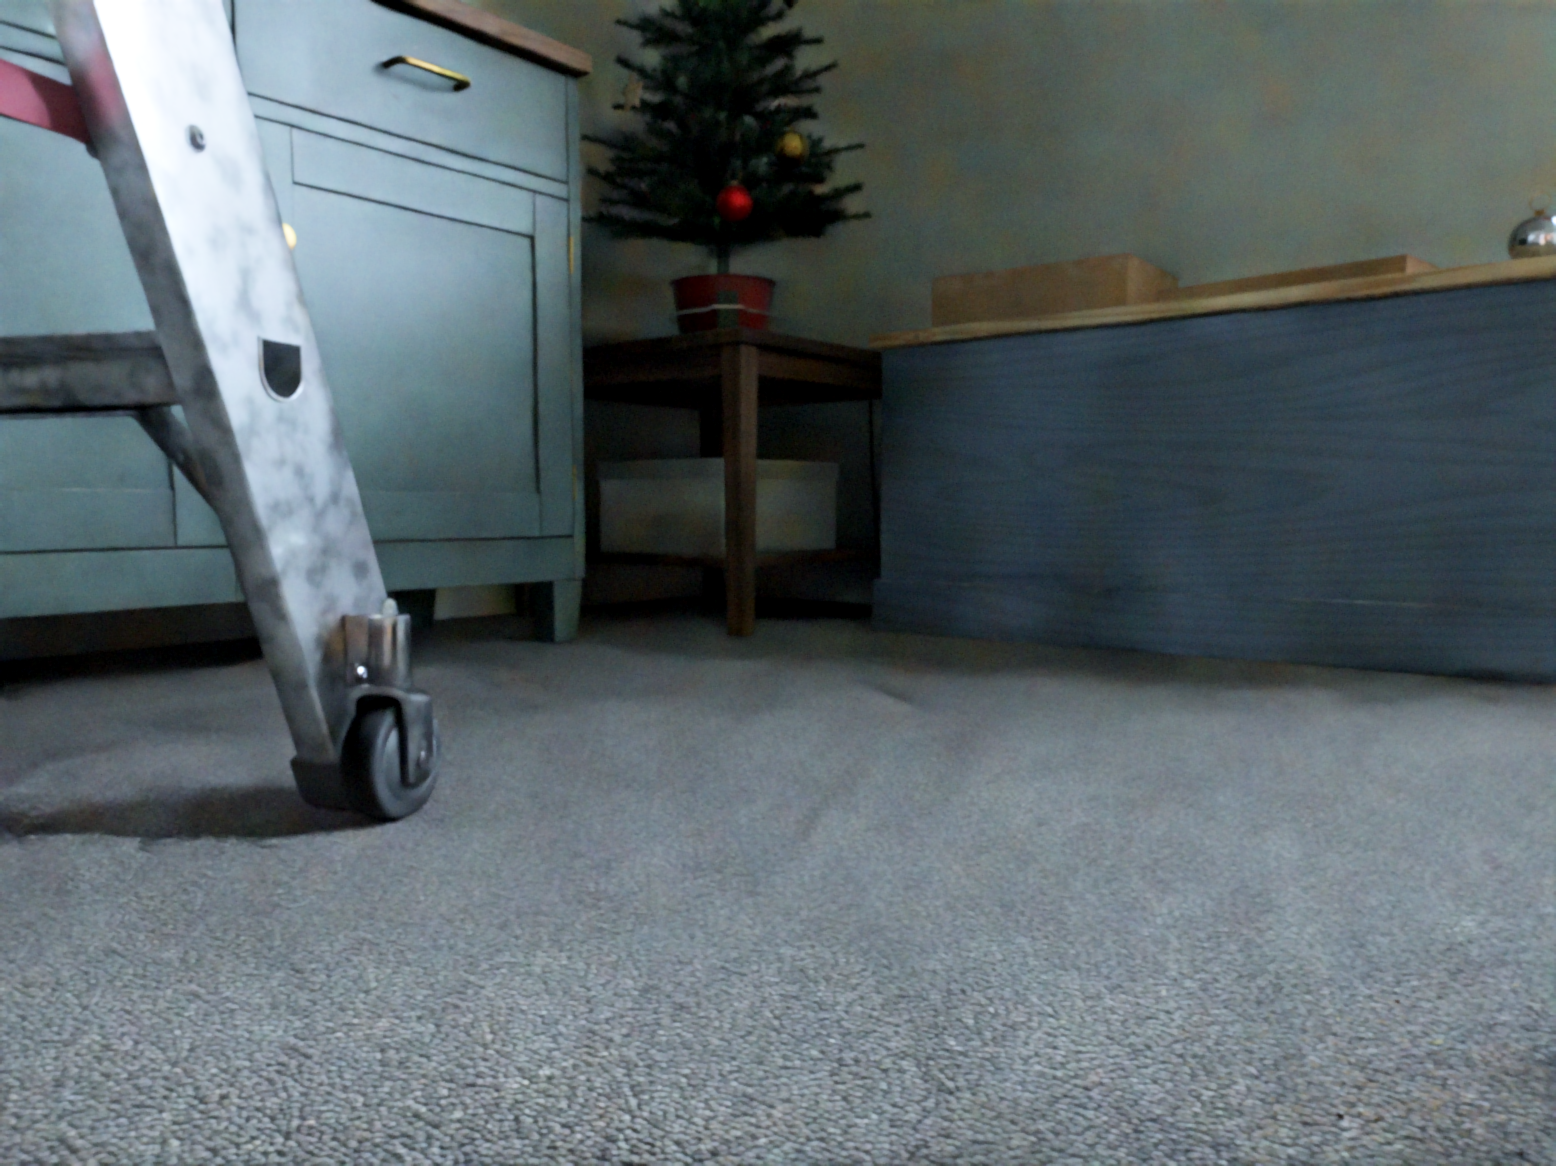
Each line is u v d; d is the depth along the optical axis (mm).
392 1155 353
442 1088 392
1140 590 1534
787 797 777
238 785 818
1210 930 535
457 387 1503
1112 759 890
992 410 1654
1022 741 958
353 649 730
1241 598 1444
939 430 1710
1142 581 1532
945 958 502
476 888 596
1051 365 1595
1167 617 1503
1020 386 1625
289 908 568
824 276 2311
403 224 1432
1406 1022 441
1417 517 1328
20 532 1118
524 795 785
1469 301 1286
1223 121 1820
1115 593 1545
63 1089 395
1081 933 531
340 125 1357
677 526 1872
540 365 1598
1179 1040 426
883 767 865
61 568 1147
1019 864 632
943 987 472
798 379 1808
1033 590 1619
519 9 2089
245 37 1267
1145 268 1644
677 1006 455
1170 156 1874
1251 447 1437
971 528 1686
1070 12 1965
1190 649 1487
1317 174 1741
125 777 845
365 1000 462
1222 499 1462
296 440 688
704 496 1837
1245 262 1811
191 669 1400
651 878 610
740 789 799
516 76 1548
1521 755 905
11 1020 448
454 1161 349
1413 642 1329
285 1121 373
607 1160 349
